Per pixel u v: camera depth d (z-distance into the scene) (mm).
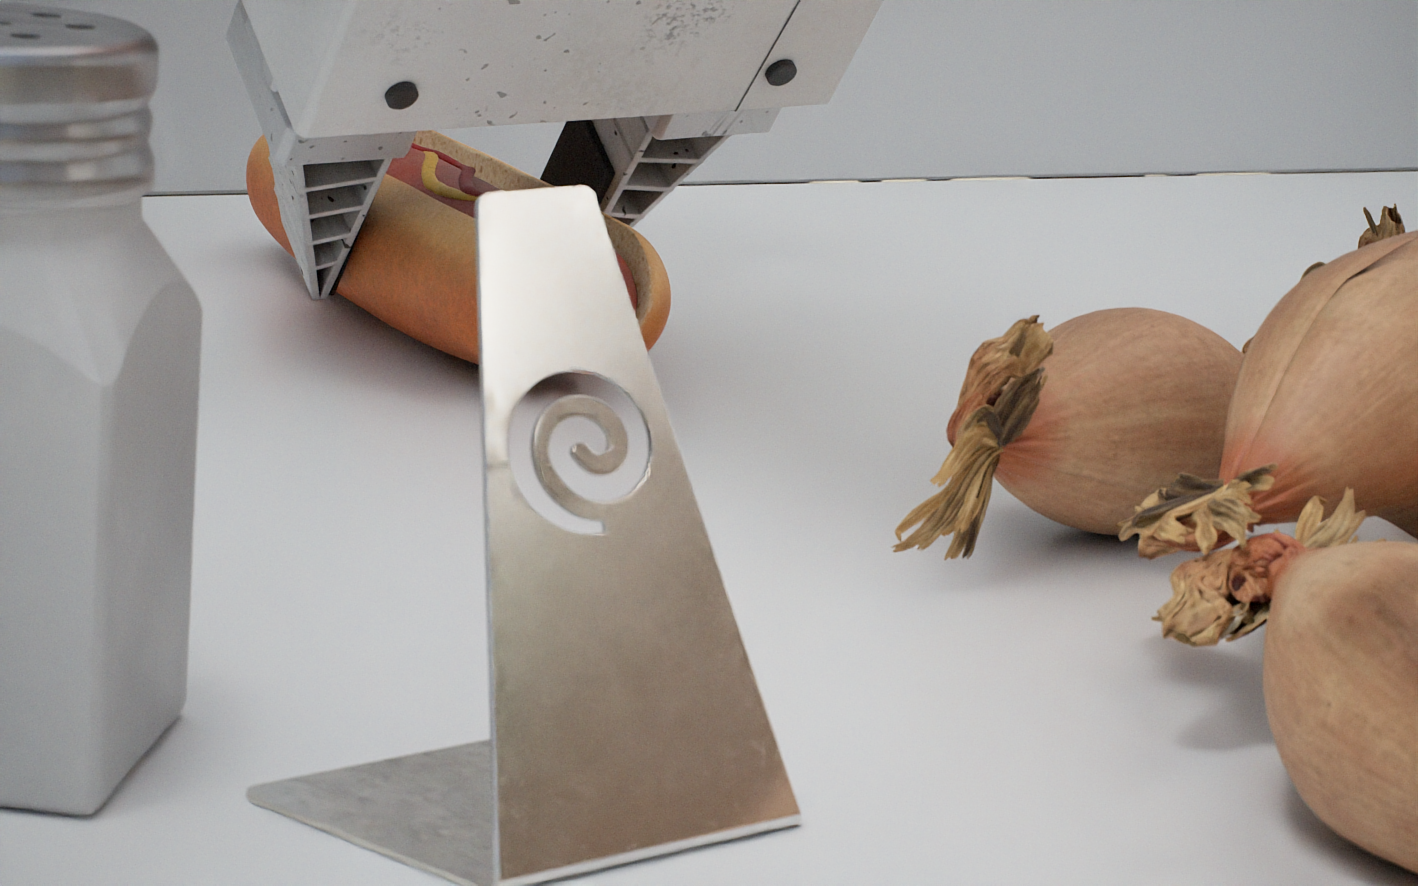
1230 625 519
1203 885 471
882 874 466
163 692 489
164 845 457
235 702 512
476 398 689
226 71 851
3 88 444
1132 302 818
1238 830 492
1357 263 566
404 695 520
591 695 461
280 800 473
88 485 452
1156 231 901
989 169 954
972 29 940
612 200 736
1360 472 548
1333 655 476
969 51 942
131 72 455
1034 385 590
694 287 798
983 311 797
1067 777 507
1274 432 547
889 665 550
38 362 449
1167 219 918
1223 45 977
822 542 612
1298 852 486
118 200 457
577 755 458
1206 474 617
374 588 568
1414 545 491
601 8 662
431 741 502
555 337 467
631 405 692
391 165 748
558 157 750
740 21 681
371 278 716
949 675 548
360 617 553
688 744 470
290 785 478
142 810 469
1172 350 612
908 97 937
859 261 839
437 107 668
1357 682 471
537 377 464
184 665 499
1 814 463
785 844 474
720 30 681
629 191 748
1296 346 554
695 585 474
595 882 456
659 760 466
